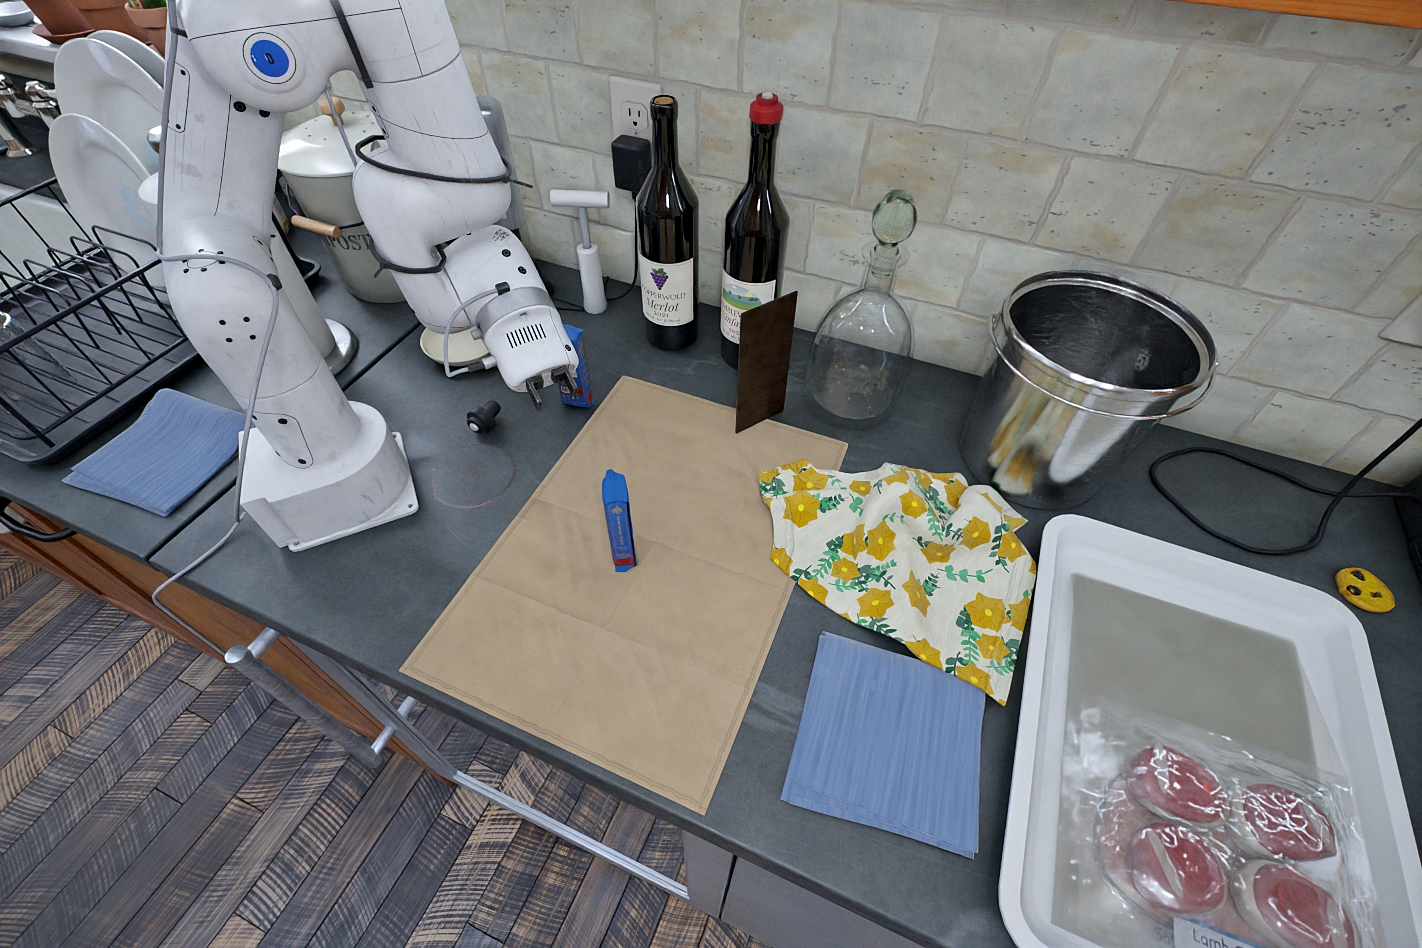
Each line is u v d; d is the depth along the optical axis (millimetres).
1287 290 638
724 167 781
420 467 736
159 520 685
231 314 496
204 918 1215
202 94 503
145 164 868
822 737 540
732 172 781
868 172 717
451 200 528
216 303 489
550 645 598
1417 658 598
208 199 544
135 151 861
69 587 1663
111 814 1327
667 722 553
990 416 676
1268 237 613
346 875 1262
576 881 1259
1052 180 651
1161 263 665
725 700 566
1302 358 676
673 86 736
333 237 851
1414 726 558
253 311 506
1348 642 581
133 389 808
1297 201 585
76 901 1230
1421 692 578
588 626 609
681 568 652
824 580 641
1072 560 660
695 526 686
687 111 750
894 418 794
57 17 1033
